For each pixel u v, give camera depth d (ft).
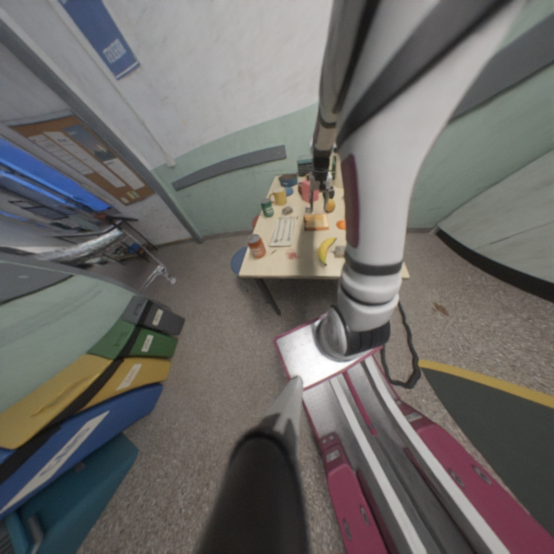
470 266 3.324
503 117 2.498
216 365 3.556
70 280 2.540
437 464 0.993
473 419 2.071
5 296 2.220
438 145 2.627
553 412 2.111
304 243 2.010
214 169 3.783
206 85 2.385
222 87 2.358
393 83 0.246
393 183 0.317
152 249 8.473
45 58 2.788
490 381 2.237
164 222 6.142
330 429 1.793
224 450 2.401
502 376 2.271
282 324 3.845
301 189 2.635
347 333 0.711
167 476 2.459
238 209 5.239
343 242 1.867
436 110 0.256
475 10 0.224
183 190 4.542
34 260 2.341
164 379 3.445
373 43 0.256
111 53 2.510
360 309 0.573
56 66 2.840
